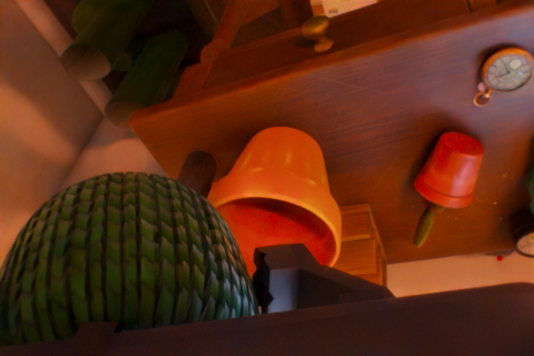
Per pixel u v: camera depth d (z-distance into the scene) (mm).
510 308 104
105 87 1555
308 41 602
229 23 777
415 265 732
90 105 1503
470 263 699
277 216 583
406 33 474
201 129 571
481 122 516
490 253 698
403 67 483
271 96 527
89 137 1473
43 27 1366
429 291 693
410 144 548
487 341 93
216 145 586
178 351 85
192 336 89
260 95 528
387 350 89
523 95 488
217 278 130
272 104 534
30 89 1304
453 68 477
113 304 110
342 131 547
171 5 1337
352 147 561
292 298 137
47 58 1380
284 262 137
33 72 1324
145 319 111
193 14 1353
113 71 1513
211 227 148
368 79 497
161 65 1222
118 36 1082
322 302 131
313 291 133
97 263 116
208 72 653
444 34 455
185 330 91
